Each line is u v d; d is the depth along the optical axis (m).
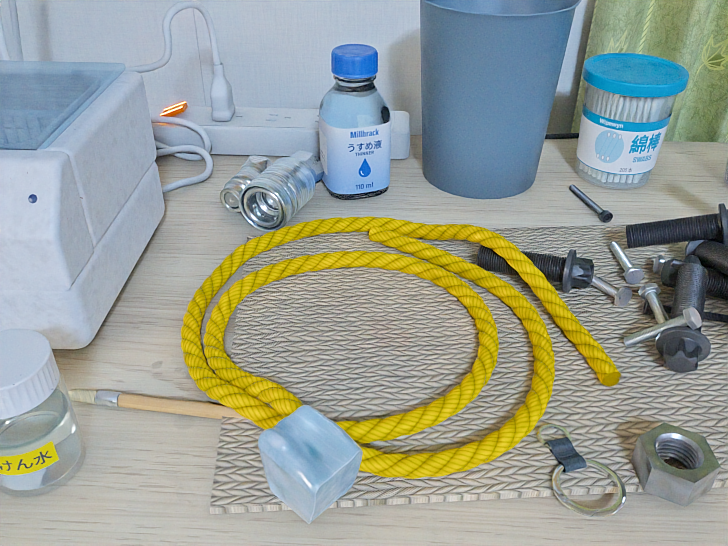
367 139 0.505
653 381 0.367
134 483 0.317
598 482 0.313
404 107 0.708
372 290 0.432
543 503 0.310
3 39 0.519
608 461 0.323
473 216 0.517
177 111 0.596
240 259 0.447
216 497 0.306
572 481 0.314
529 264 0.417
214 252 0.475
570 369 0.374
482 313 0.396
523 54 0.468
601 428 0.340
